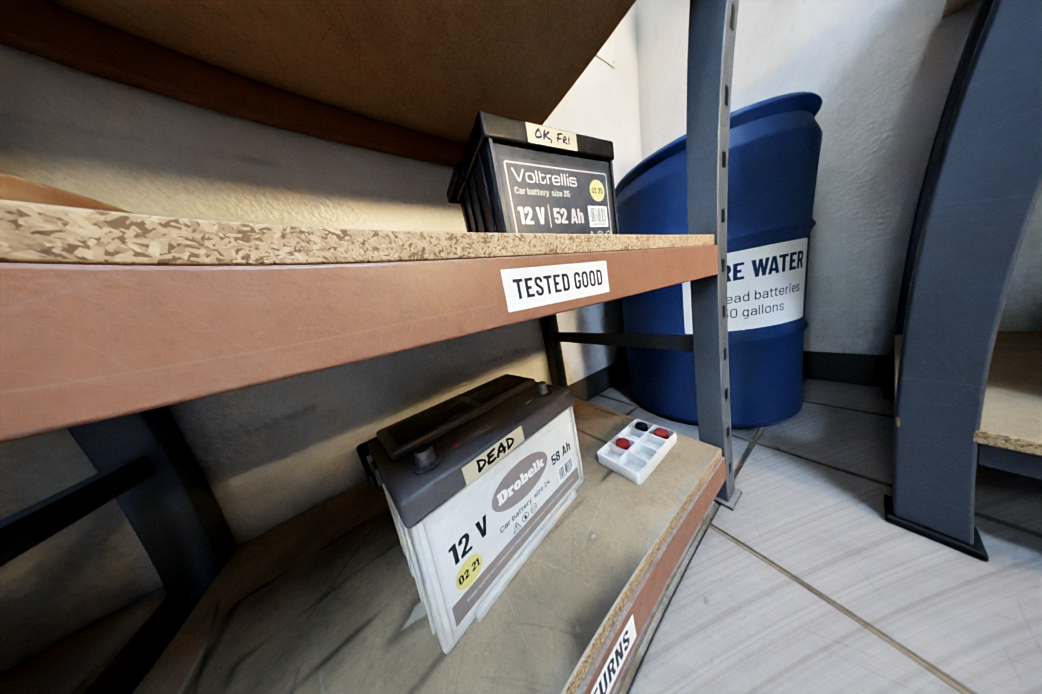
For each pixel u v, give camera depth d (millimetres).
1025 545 377
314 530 423
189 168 391
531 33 387
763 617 317
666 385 701
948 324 326
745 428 639
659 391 725
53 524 276
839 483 468
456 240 137
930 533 380
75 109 353
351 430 510
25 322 73
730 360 597
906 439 370
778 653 293
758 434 616
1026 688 280
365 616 287
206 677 281
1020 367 455
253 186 422
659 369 706
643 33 985
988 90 290
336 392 492
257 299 92
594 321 952
